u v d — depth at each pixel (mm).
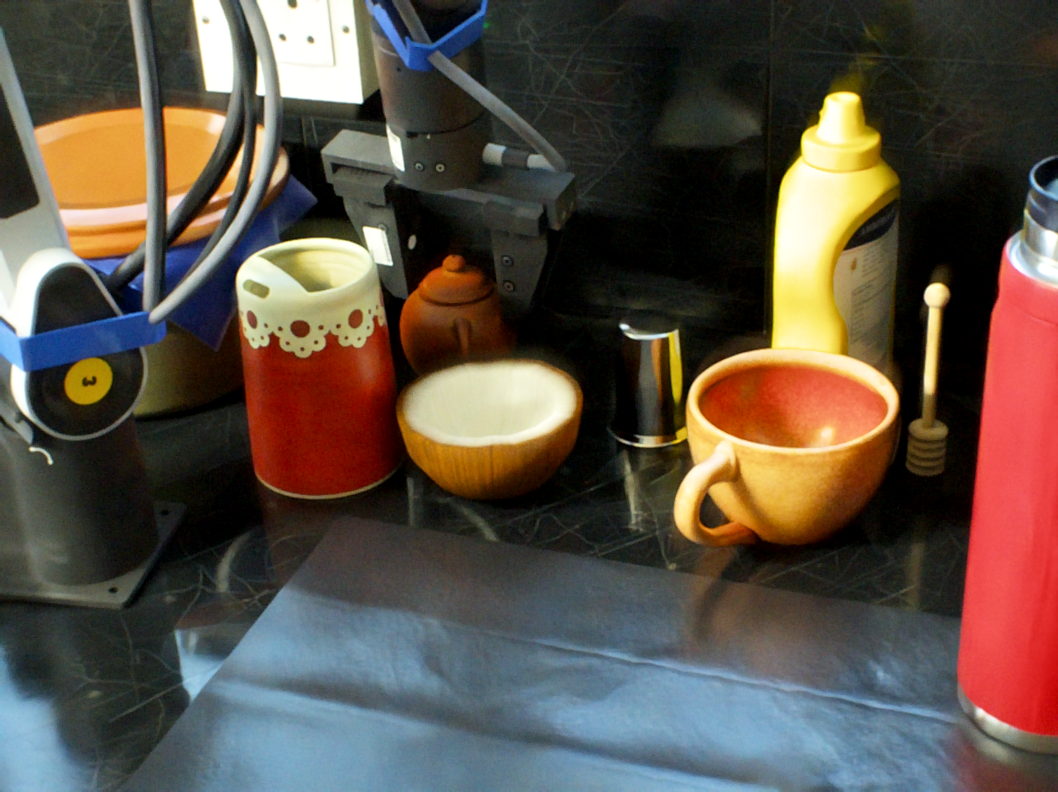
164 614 856
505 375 950
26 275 785
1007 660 723
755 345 1068
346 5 1031
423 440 887
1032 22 929
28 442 826
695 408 863
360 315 903
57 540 859
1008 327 664
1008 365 667
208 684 803
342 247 941
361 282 900
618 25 1012
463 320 979
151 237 788
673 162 1043
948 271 1016
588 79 1035
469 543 895
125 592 865
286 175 1010
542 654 812
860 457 832
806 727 759
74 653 832
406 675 804
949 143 978
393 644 824
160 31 1123
